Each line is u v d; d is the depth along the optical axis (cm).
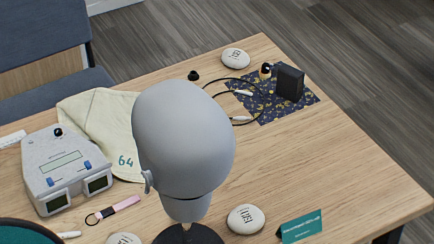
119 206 139.6
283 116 158.4
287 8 317.0
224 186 143.7
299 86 158.1
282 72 157.3
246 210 135.9
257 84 166.3
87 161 139.9
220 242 132.3
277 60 172.8
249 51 175.4
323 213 138.7
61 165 140.6
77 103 160.1
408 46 296.4
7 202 141.2
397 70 285.4
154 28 306.9
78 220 137.8
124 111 159.5
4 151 151.2
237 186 143.7
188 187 102.8
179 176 101.0
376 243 154.1
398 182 144.4
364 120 264.8
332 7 317.1
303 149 151.1
